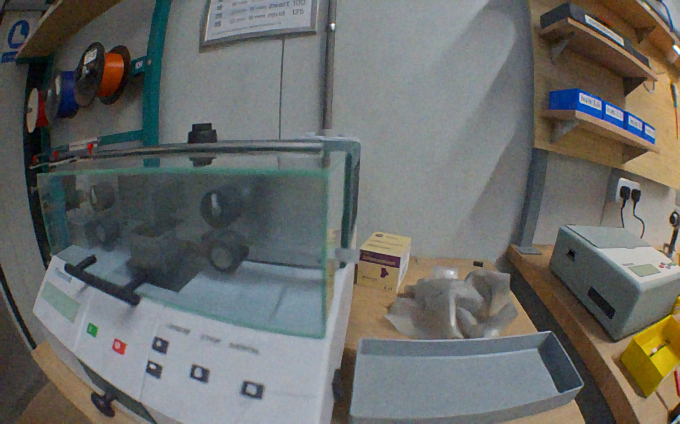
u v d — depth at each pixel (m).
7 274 0.512
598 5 0.371
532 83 0.555
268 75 0.634
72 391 0.183
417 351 0.375
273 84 0.640
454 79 0.588
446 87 0.597
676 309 0.221
